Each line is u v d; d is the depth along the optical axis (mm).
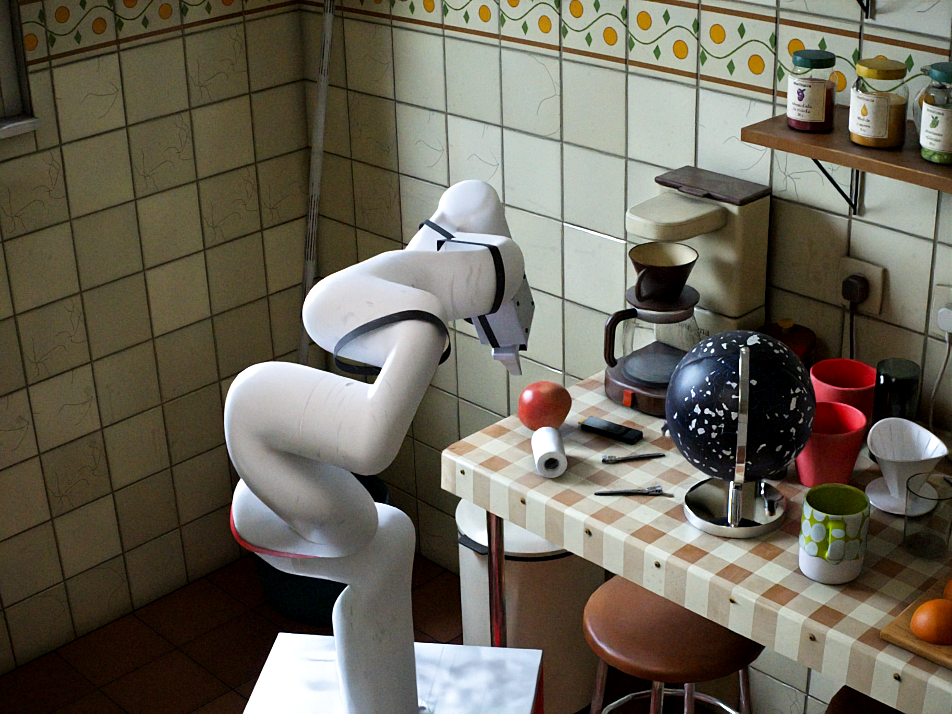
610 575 2850
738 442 1804
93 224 2754
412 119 2817
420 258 1544
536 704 1875
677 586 1876
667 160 2393
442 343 1433
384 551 1610
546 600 2599
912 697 1649
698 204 2190
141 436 2992
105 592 3039
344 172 3028
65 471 2875
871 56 2046
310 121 3055
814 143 1940
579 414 2245
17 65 2568
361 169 2984
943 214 2050
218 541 3235
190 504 3144
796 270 2278
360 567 1616
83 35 2609
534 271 2714
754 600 1787
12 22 2531
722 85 2259
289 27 2952
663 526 1945
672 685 2740
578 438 2175
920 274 2113
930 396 2173
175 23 2748
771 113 2210
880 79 1873
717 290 2250
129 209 2805
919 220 2083
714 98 2279
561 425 2213
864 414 2119
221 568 3264
